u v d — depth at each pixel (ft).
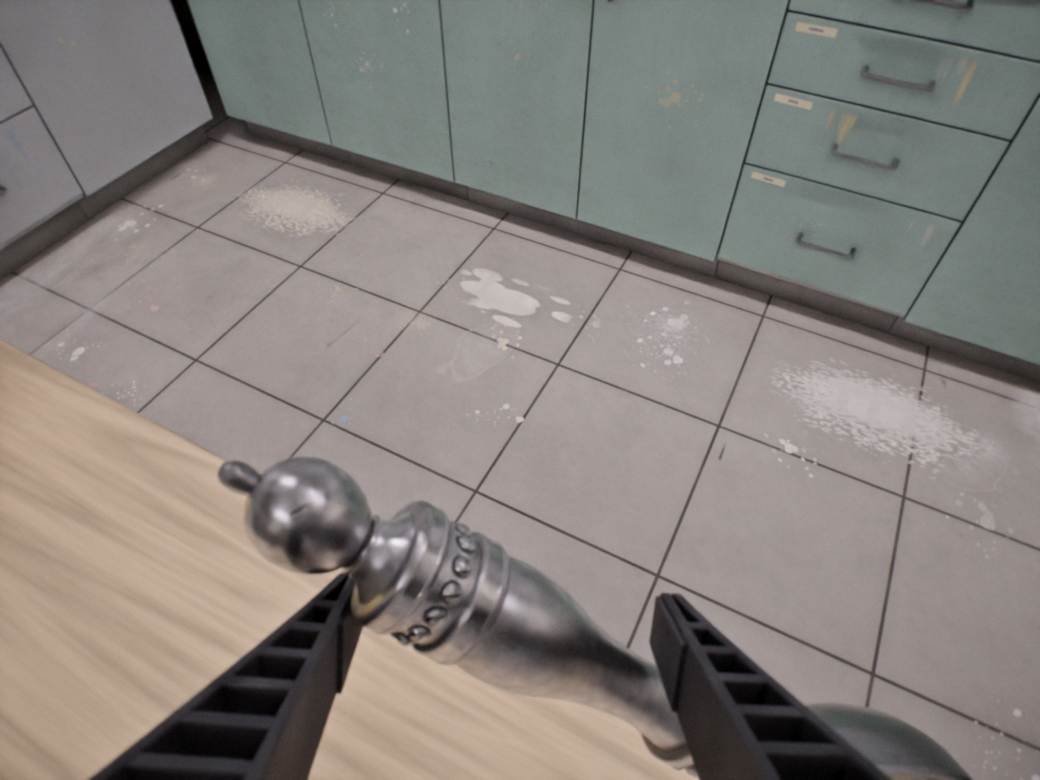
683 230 5.396
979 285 4.530
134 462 1.182
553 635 0.361
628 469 4.569
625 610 3.929
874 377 5.096
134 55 6.048
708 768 0.313
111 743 0.884
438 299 5.691
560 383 5.074
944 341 5.200
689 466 4.582
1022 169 3.911
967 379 5.078
